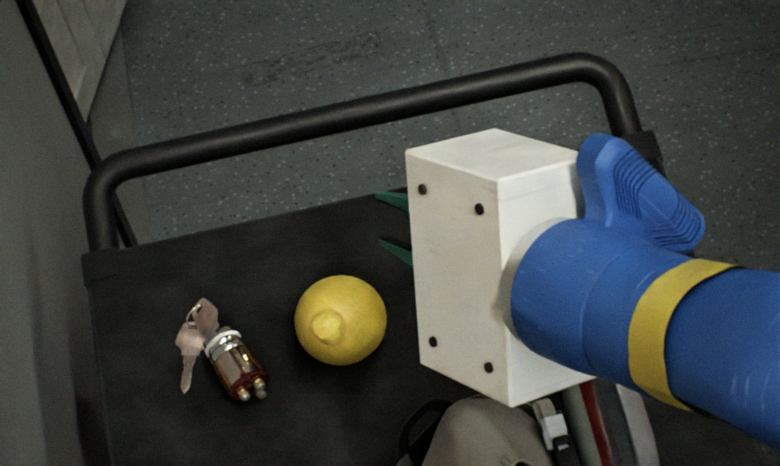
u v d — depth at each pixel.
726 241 2.186
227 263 1.283
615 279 0.781
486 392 0.882
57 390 1.373
